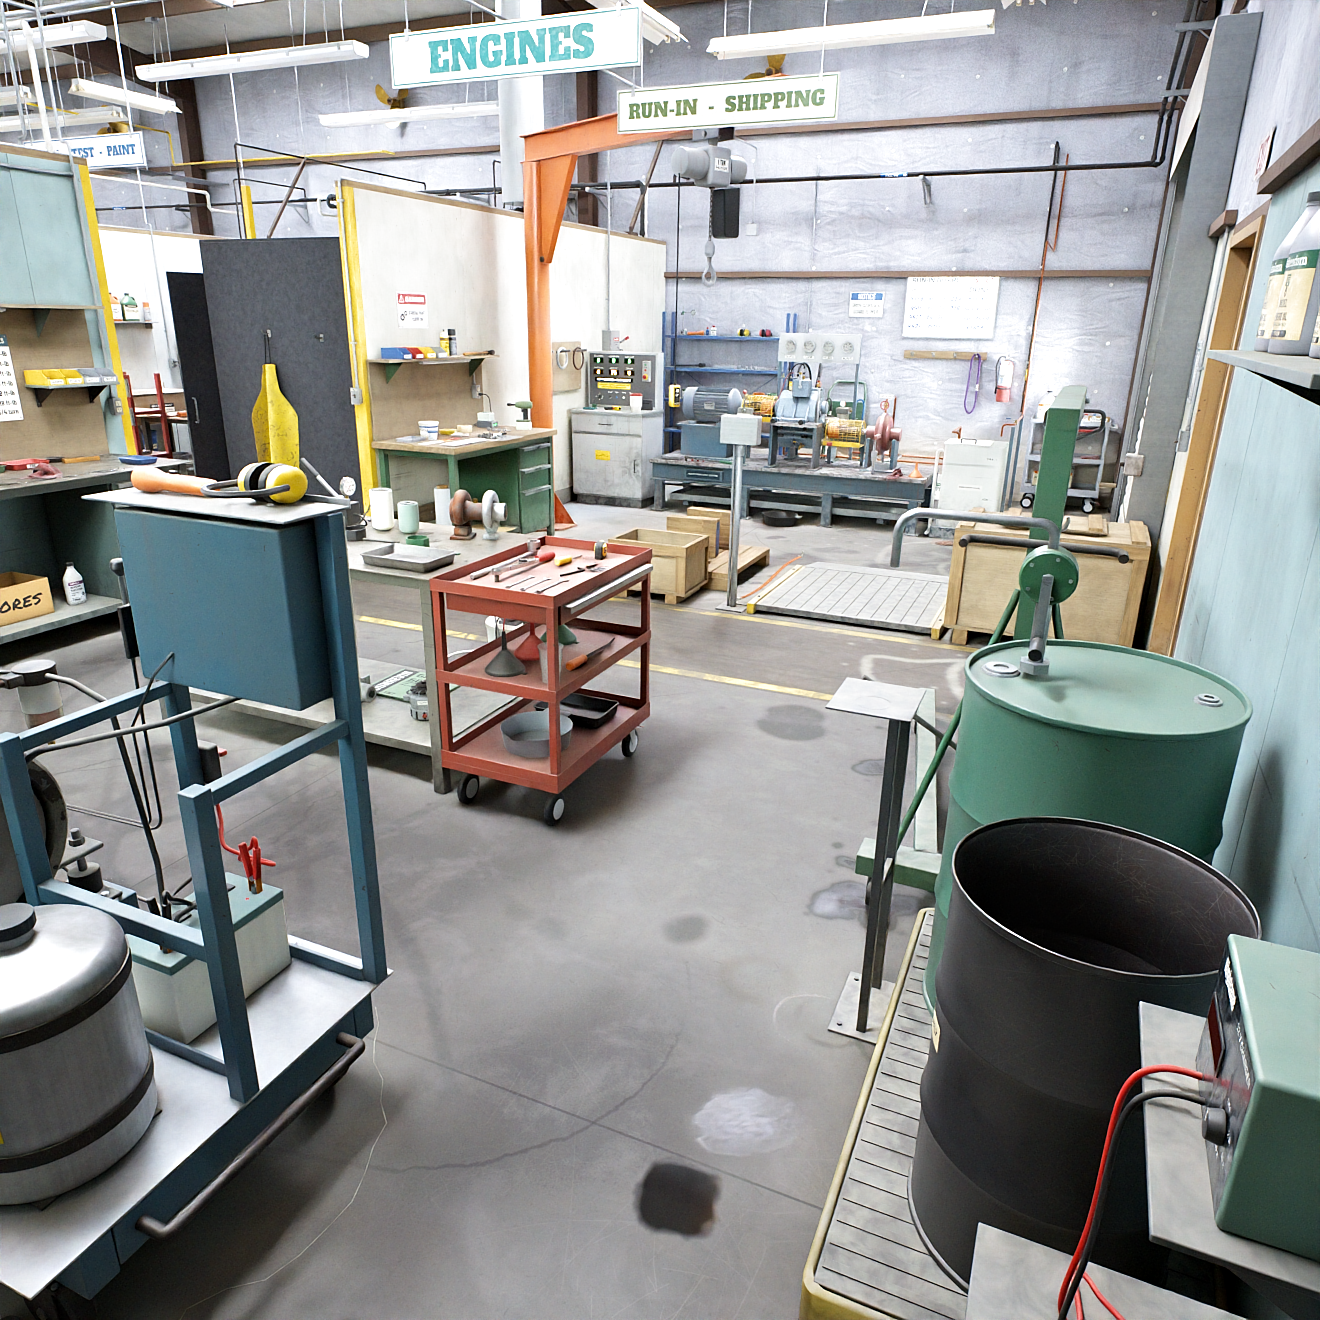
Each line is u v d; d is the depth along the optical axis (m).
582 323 9.357
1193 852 1.933
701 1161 2.111
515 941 2.844
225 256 6.999
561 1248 1.908
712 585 6.583
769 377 10.797
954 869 1.605
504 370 8.252
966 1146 1.611
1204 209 4.991
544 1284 1.837
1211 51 4.785
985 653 2.271
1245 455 3.048
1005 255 9.467
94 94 10.440
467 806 3.623
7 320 5.271
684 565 6.121
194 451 7.490
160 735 4.187
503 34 4.224
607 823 3.518
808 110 5.085
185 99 12.665
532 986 2.654
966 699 2.123
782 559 7.464
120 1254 1.631
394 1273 1.853
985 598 5.432
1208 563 3.459
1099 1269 1.339
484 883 3.133
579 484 9.517
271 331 7.036
